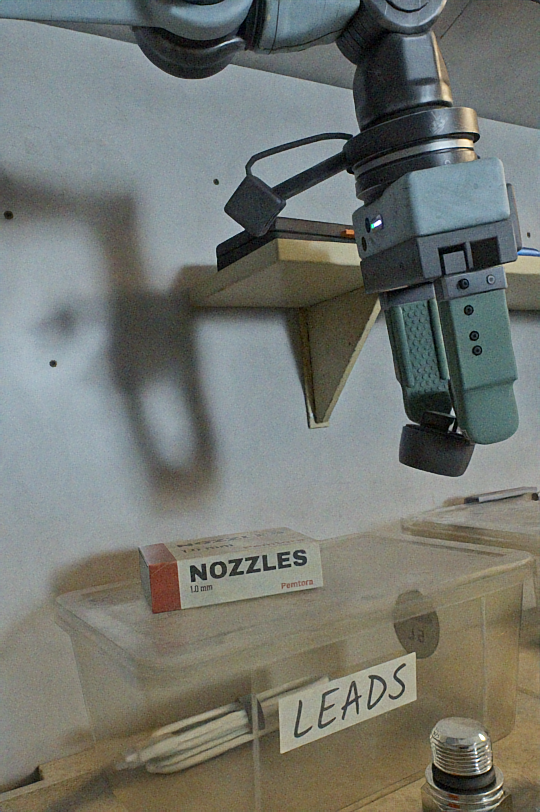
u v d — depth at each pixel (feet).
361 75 1.106
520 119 2.609
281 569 1.386
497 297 1.034
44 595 1.630
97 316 1.740
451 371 1.064
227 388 1.912
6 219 1.644
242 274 1.588
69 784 1.493
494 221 1.029
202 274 1.897
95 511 1.704
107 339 1.749
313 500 2.031
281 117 2.066
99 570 1.699
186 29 0.989
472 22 2.074
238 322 1.944
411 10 1.049
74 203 1.730
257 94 2.028
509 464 2.464
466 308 1.027
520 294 2.178
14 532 1.605
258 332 1.975
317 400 2.026
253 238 1.610
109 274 1.763
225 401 1.906
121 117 1.808
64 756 1.628
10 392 1.622
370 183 1.105
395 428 2.208
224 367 1.912
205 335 1.889
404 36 1.055
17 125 1.672
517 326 2.535
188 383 1.854
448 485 2.308
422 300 1.297
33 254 1.670
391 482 2.185
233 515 1.895
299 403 2.029
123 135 1.808
